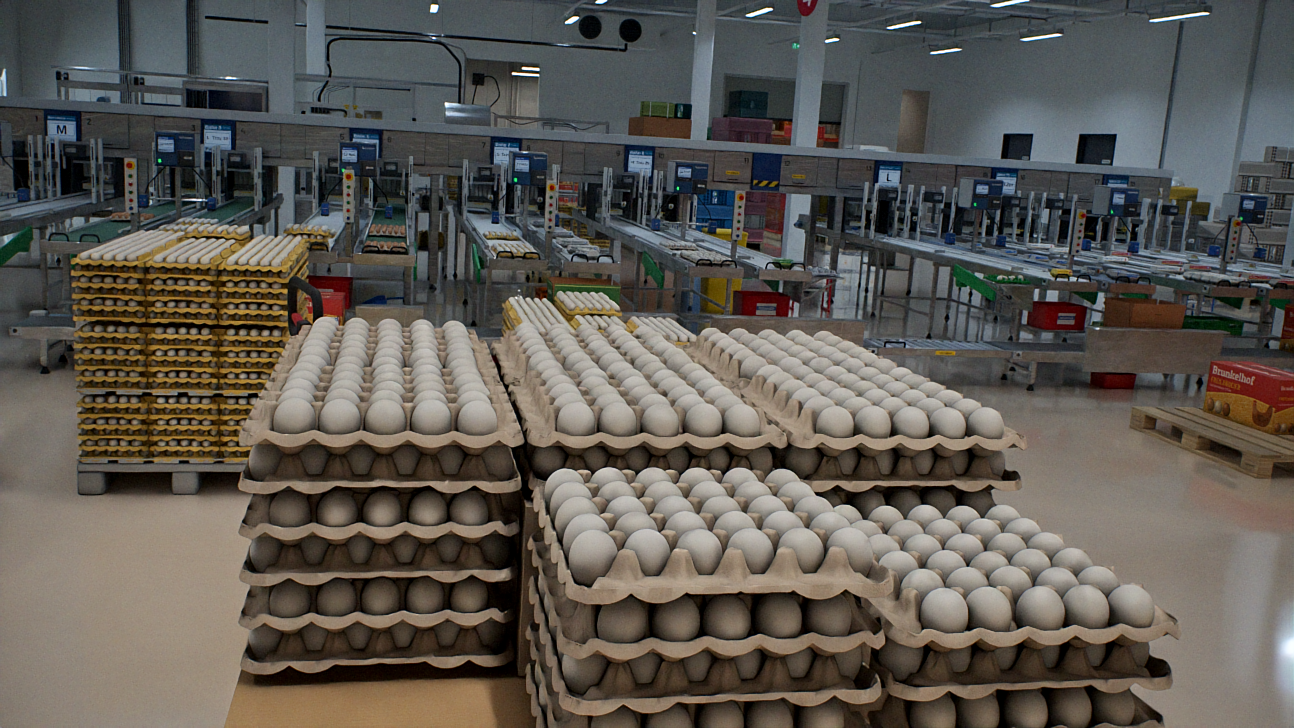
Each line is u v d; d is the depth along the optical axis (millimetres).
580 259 8332
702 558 984
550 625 1086
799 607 999
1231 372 7412
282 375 1330
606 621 960
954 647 1011
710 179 12768
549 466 1250
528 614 1244
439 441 1189
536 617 1134
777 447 1267
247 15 30497
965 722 1051
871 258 14679
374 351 1507
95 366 4951
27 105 11230
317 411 1199
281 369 1378
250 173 11939
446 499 1249
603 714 957
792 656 1020
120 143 11479
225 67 30647
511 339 1680
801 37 17718
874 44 34073
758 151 12788
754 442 1260
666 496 1123
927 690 1018
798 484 1160
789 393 1423
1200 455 7030
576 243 9117
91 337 4956
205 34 30387
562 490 1108
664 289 11878
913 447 1299
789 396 1423
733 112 31546
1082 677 1057
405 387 1312
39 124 11298
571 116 32728
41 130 11313
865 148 22153
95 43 29906
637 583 954
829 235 13615
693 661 1002
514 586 1296
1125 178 13717
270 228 16575
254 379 5104
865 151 13037
